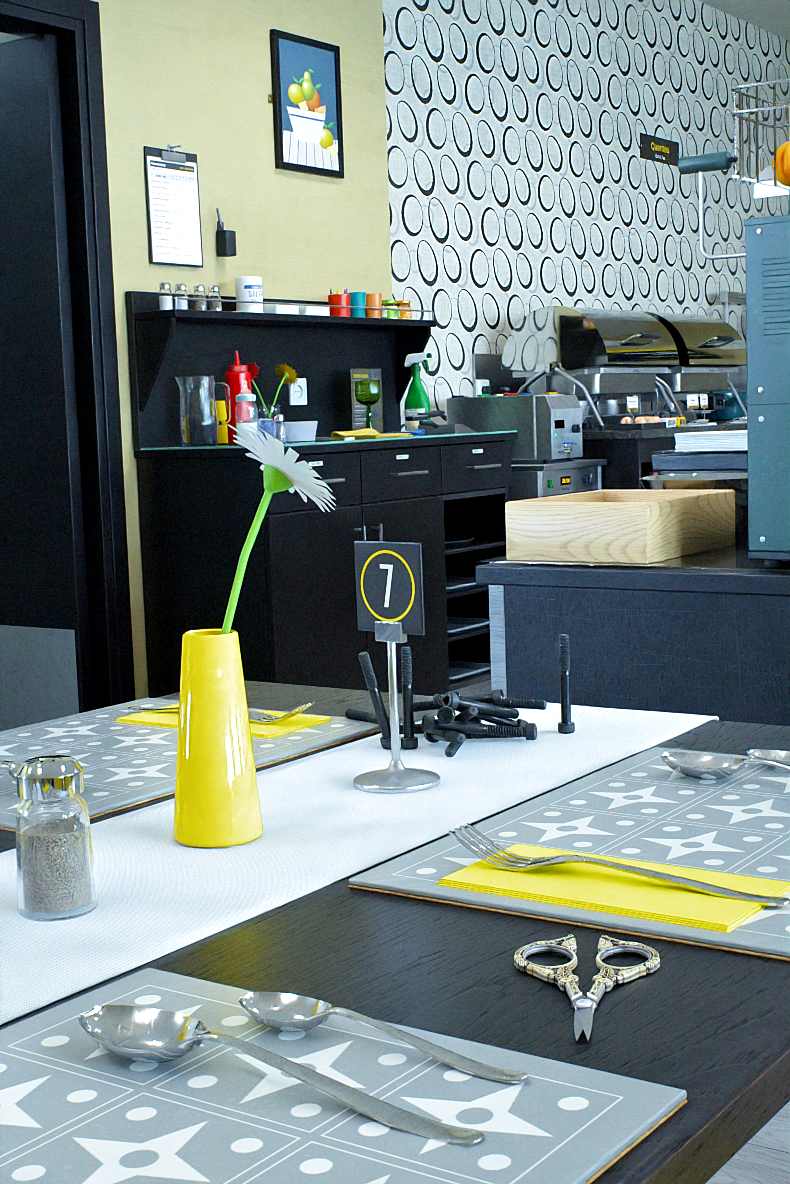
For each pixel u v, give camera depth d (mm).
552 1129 574
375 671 4889
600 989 711
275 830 1013
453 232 6038
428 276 5913
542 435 5635
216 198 4955
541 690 2804
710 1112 598
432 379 5957
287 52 5190
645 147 7293
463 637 5332
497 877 872
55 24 4393
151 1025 665
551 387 6132
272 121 5160
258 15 5086
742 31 8132
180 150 4817
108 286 4577
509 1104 596
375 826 1013
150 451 4655
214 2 4917
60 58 4495
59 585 4635
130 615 4694
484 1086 612
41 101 4468
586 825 984
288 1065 608
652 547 2696
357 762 1198
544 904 832
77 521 4595
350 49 5482
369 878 889
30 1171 556
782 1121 2297
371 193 5608
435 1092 608
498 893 851
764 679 2572
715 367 6818
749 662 2583
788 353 2554
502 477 5453
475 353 6192
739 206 8175
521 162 6422
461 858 922
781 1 7769
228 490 4520
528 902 836
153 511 4687
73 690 4647
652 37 7320
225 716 972
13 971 769
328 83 5370
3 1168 558
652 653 2678
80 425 4605
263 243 5144
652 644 2676
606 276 7038
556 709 1378
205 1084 623
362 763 1194
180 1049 629
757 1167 2162
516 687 2832
